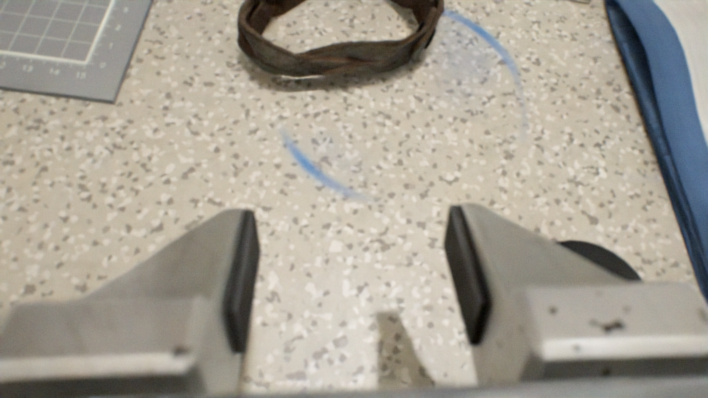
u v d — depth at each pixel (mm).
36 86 187
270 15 210
